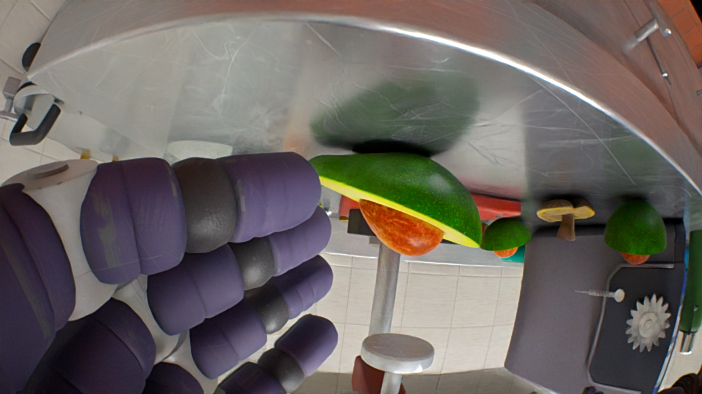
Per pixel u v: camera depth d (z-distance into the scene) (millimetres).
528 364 324
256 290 61
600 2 91
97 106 103
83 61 61
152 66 75
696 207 87
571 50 61
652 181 91
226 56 73
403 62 71
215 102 107
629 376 143
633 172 93
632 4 108
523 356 338
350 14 57
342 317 668
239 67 80
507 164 138
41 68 54
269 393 55
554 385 263
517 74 62
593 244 273
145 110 114
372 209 147
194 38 63
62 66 59
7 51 145
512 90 70
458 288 687
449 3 59
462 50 60
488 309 682
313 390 638
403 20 57
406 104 95
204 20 56
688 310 139
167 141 168
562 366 264
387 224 140
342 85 88
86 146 300
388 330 383
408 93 87
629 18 97
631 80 63
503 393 646
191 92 97
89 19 56
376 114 107
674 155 61
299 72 82
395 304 677
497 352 665
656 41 103
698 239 149
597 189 140
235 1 57
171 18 56
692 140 87
